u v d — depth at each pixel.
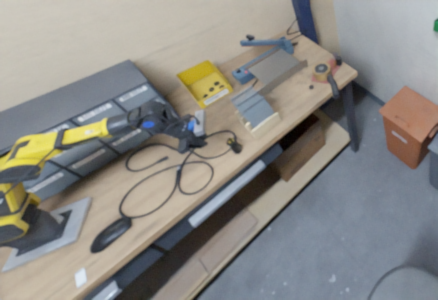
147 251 1.060
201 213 1.150
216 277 1.633
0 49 1.017
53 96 1.097
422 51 1.733
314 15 2.020
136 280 1.483
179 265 1.516
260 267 1.659
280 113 1.356
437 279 1.042
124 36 1.231
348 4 1.990
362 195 1.935
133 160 1.192
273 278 1.624
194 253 1.549
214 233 1.611
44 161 0.823
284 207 1.880
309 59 1.627
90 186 1.124
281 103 1.399
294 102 1.403
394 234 1.773
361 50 2.209
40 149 0.797
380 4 1.759
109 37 1.197
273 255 1.697
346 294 1.574
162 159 1.178
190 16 1.388
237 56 1.641
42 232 0.969
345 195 1.934
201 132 0.966
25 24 1.027
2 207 0.860
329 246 1.727
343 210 1.867
